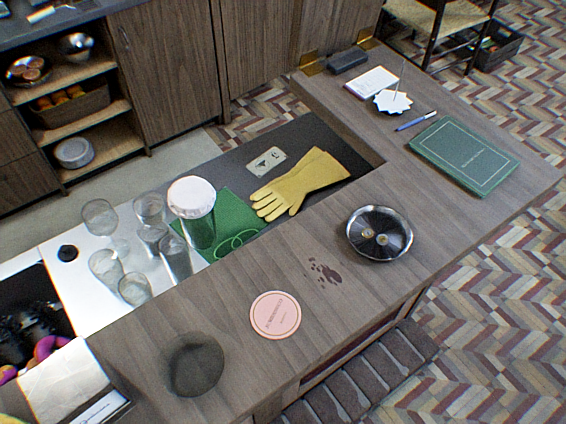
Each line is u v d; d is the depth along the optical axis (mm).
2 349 1131
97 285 1047
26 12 1706
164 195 1206
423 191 964
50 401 577
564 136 2599
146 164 2443
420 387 1762
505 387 1761
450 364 1816
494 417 1696
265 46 2404
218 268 851
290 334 774
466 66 2875
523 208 954
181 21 1981
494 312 1949
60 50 1938
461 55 3007
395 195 957
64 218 2229
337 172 1235
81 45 2002
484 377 1785
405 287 830
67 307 1014
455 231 904
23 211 2253
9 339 1054
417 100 1139
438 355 1837
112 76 2216
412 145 1026
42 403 575
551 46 3136
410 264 858
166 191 1214
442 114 1109
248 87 2532
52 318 1122
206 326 783
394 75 1198
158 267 1077
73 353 615
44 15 1651
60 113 2022
